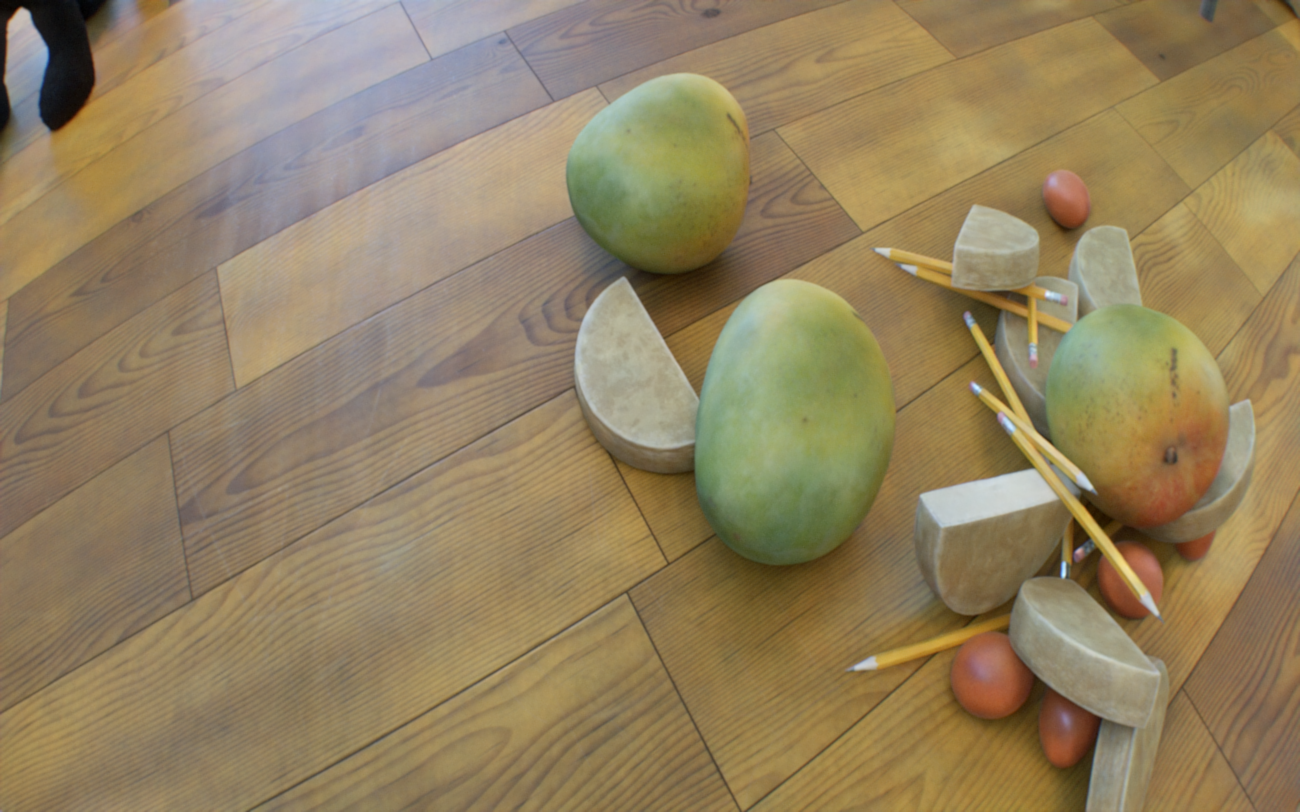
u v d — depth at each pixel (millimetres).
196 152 794
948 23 951
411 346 647
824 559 554
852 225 734
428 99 828
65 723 454
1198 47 1022
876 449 494
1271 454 605
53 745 444
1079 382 496
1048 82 898
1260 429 621
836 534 494
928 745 483
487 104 821
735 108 643
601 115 640
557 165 768
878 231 731
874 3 963
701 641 522
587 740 485
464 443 599
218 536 547
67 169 796
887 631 526
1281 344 683
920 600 538
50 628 492
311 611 521
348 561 543
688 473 590
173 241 717
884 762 478
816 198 752
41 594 506
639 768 477
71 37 824
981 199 765
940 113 839
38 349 641
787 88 847
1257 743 462
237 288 681
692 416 578
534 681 504
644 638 522
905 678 508
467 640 517
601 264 698
